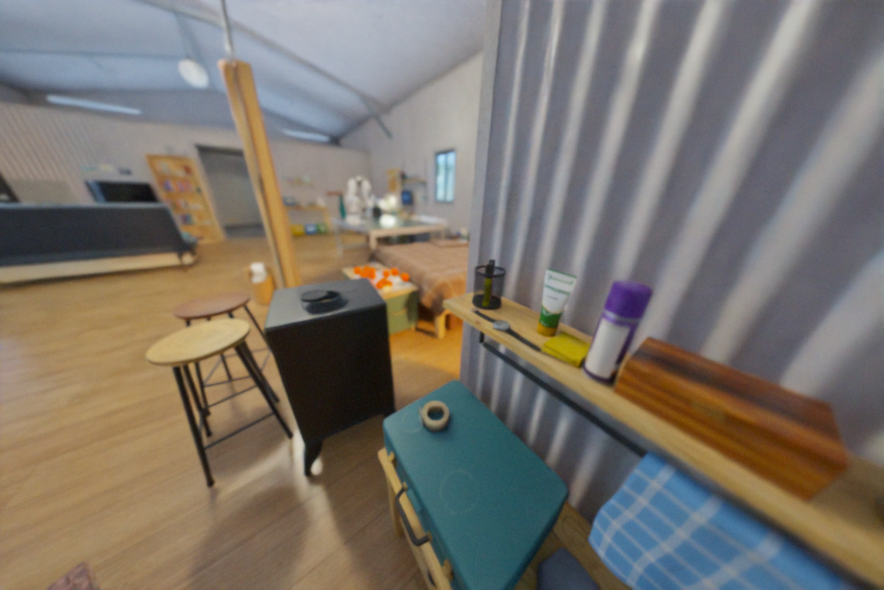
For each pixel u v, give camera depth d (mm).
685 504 292
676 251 366
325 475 1052
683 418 285
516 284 616
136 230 3056
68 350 1786
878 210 239
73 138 4091
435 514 479
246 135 1966
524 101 497
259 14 3479
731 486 246
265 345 1912
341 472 1065
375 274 2130
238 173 7662
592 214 440
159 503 943
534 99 490
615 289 315
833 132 248
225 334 977
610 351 336
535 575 495
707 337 359
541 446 687
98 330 2041
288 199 5964
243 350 1150
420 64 3782
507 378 738
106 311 2348
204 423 1159
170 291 2836
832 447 214
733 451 256
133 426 1240
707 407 262
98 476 1023
